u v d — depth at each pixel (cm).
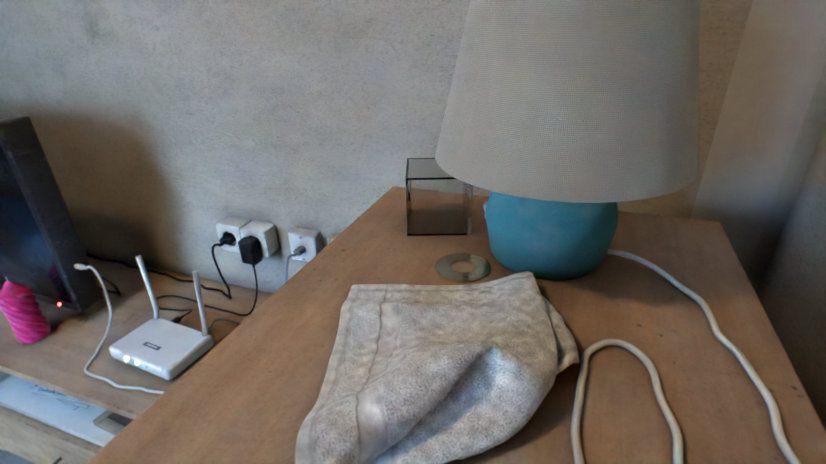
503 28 35.6
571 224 43.2
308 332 40.6
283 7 82.8
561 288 45.6
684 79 35.1
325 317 42.5
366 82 83.5
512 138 36.6
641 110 34.1
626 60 33.0
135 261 134.2
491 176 38.3
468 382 31.3
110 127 112.9
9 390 117.8
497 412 29.6
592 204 43.1
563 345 35.8
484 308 40.0
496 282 45.2
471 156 39.6
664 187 36.5
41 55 110.4
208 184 109.5
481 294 43.9
